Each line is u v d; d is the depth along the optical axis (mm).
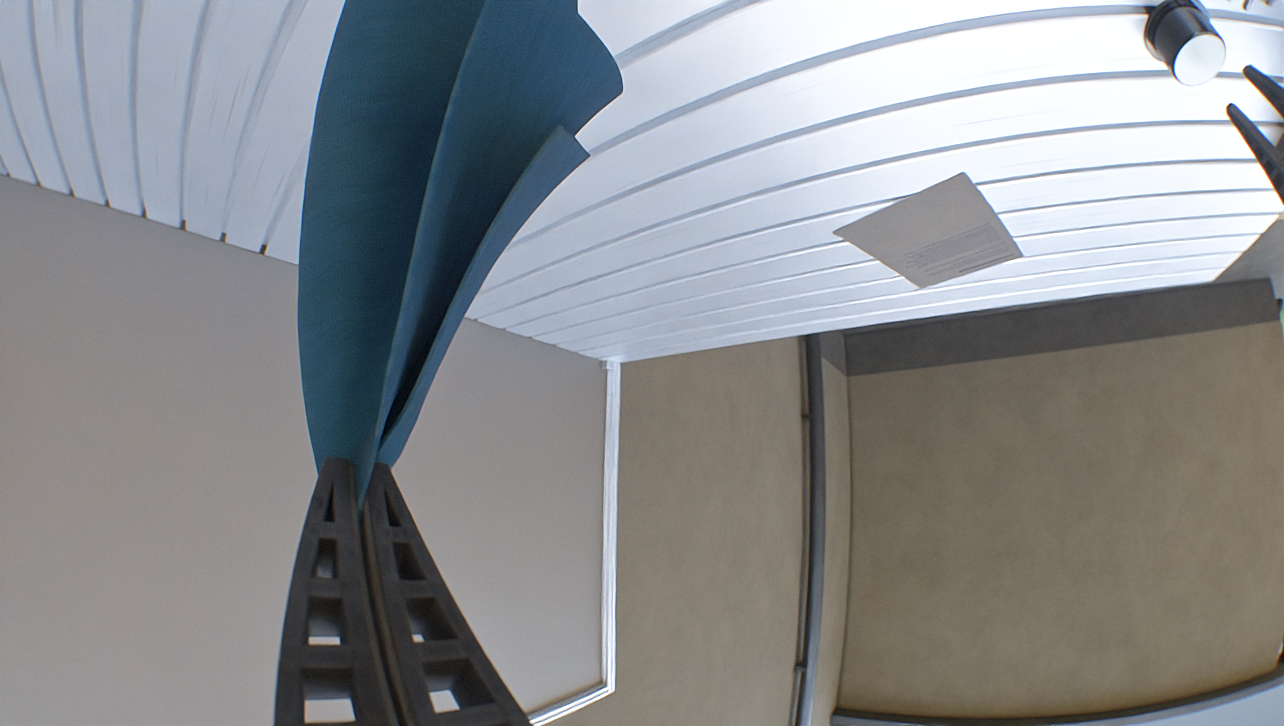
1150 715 1160
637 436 1209
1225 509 1261
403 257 83
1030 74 171
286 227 364
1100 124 181
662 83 240
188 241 325
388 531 59
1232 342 1359
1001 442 2576
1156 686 1277
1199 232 231
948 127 240
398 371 64
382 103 72
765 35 197
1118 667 1566
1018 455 2479
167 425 302
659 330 732
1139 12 88
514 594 683
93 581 186
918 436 2976
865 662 2822
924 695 2465
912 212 352
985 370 2728
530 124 74
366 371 75
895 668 2668
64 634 129
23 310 137
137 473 263
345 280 71
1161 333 1821
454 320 66
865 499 3137
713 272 515
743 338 763
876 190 330
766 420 1936
